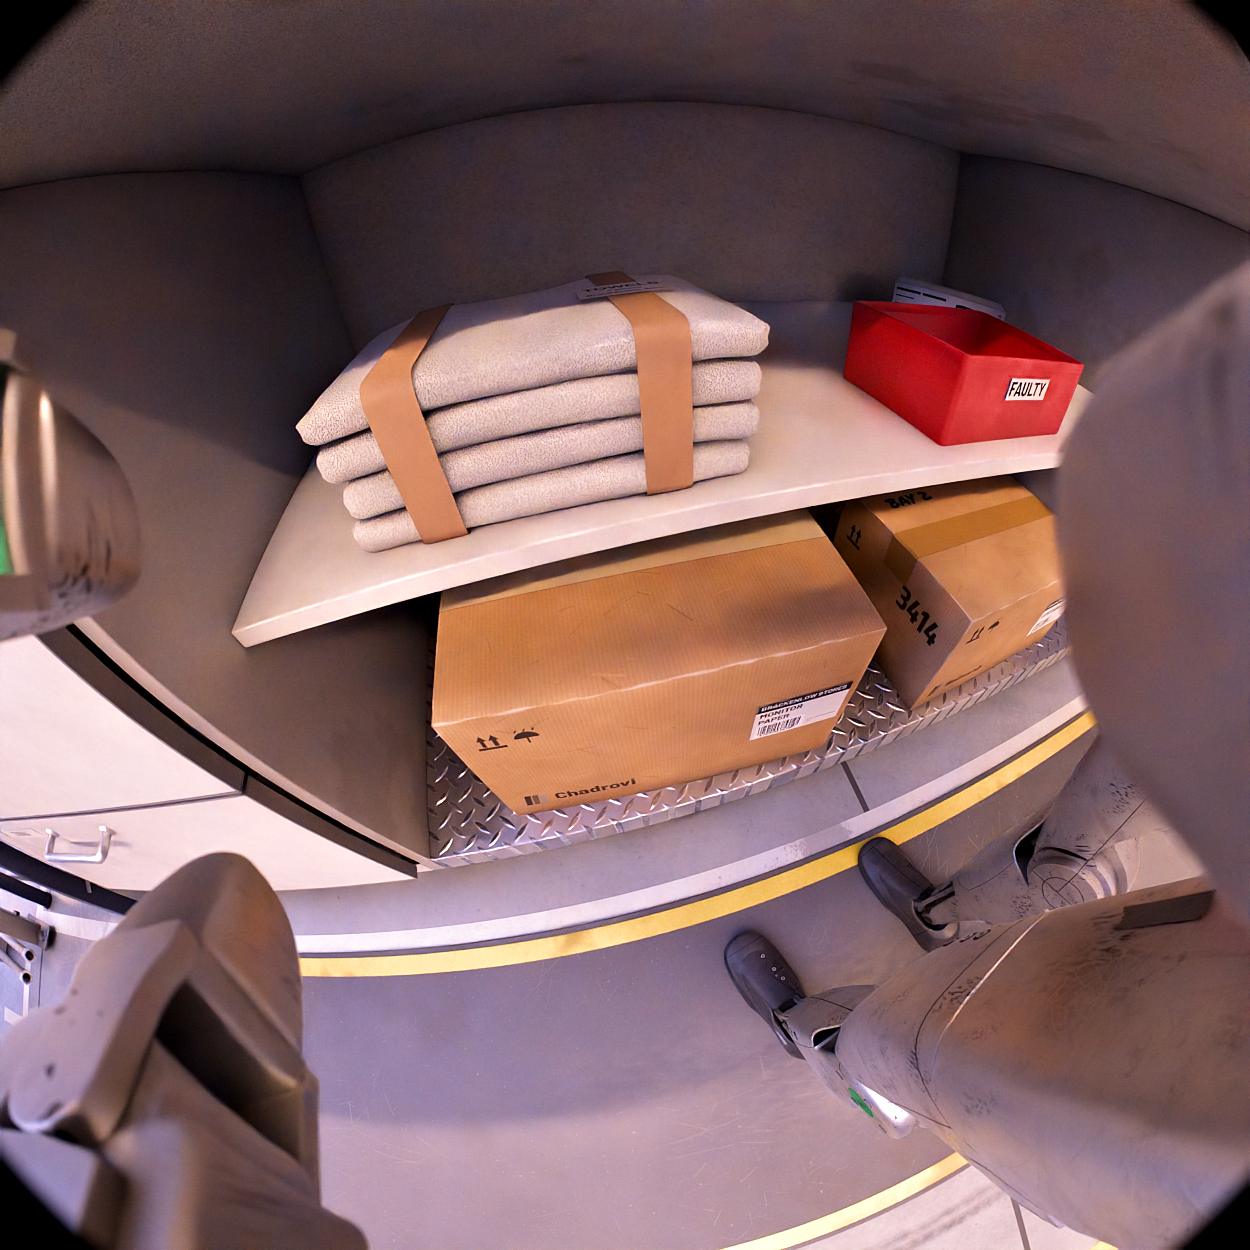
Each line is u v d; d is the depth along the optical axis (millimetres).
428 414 246
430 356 235
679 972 519
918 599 516
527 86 295
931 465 330
